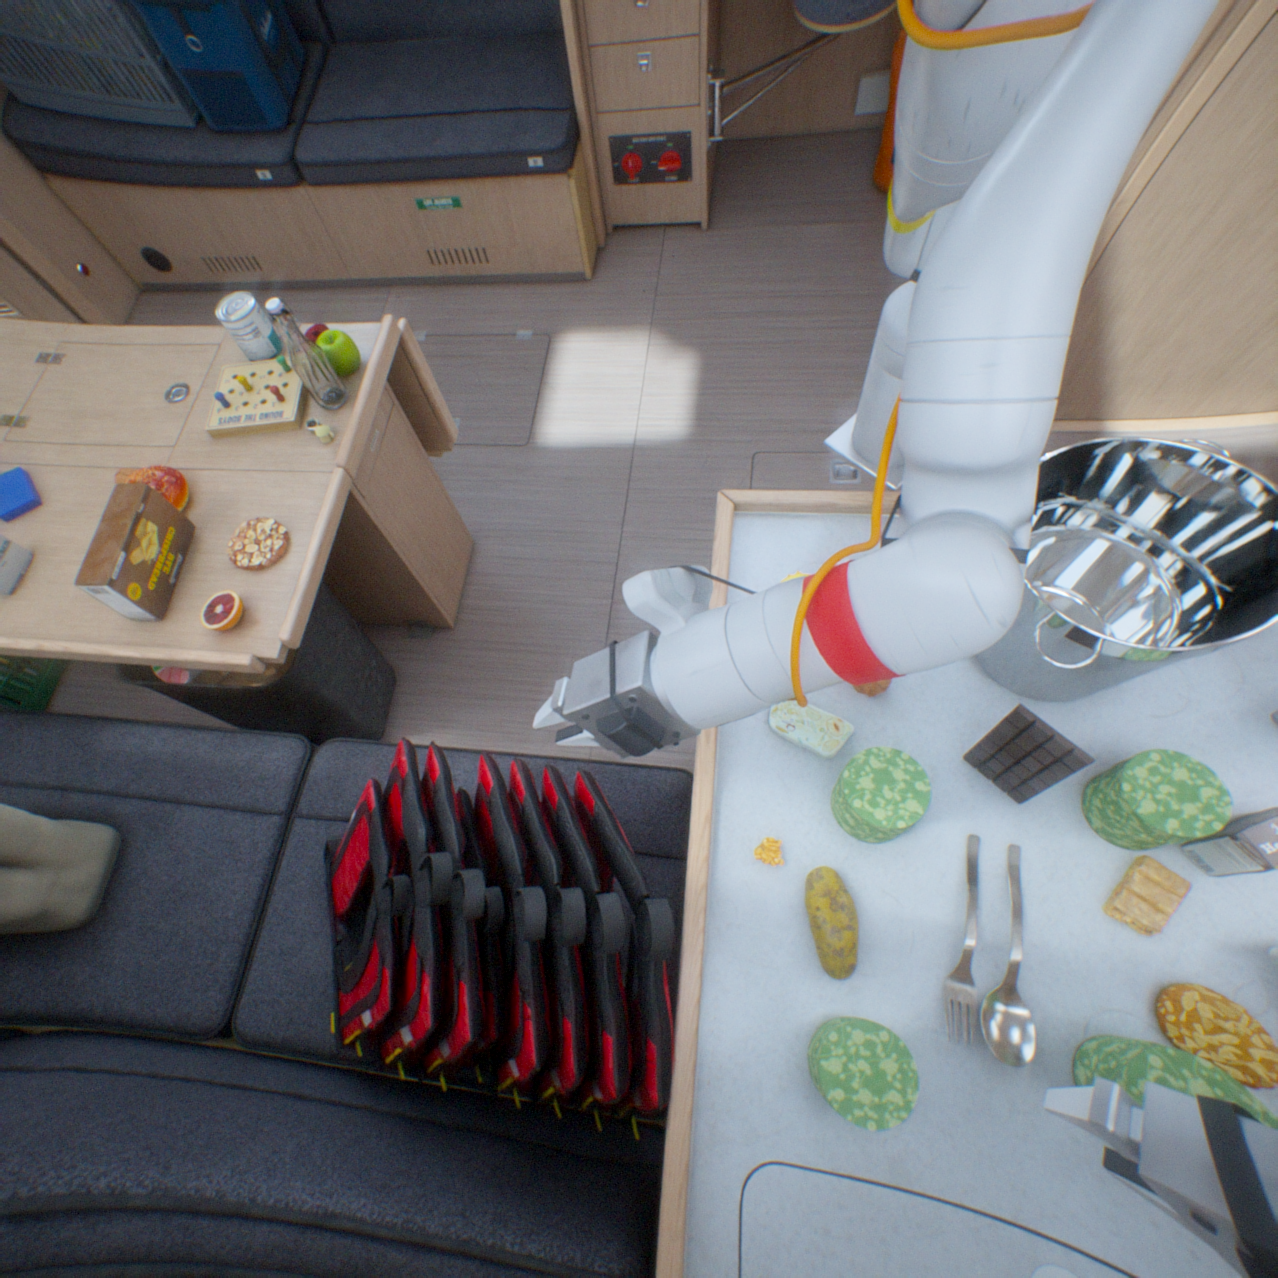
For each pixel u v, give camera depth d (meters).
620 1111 0.963
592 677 0.515
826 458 2.029
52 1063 1.094
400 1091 1.080
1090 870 0.712
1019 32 0.358
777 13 2.327
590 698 0.501
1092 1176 0.625
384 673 1.829
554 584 1.982
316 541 1.215
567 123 2.077
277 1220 0.704
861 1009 0.690
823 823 0.763
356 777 1.333
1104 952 0.683
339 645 1.587
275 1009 1.187
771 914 0.734
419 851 0.803
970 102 0.429
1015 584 0.348
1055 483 0.707
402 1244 0.684
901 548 0.365
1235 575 0.657
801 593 0.412
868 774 0.697
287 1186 0.731
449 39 2.307
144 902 1.283
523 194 2.203
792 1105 0.666
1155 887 0.685
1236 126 1.381
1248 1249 0.380
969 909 0.695
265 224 2.414
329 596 1.535
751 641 0.431
